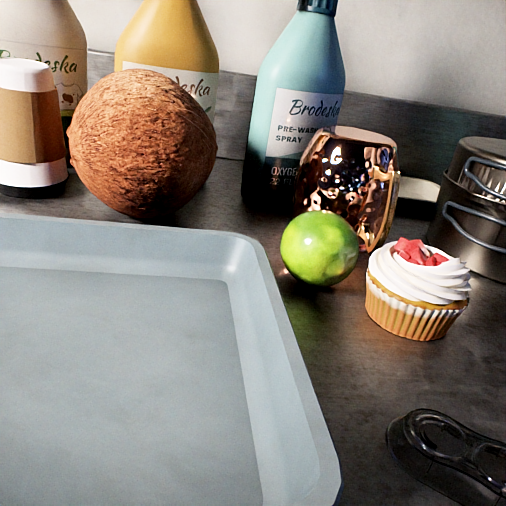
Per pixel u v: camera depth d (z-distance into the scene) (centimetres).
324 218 30.4
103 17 53.7
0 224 28.1
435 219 42.6
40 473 16.2
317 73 41.1
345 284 33.7
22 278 27.1
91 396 19.8
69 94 44.1
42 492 15.6
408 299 27.2
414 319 27.5
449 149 62.3
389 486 18.4
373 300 29.2
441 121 60.5
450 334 29.7
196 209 42.5
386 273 28.0
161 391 20.7
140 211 35.1
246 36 55.9
